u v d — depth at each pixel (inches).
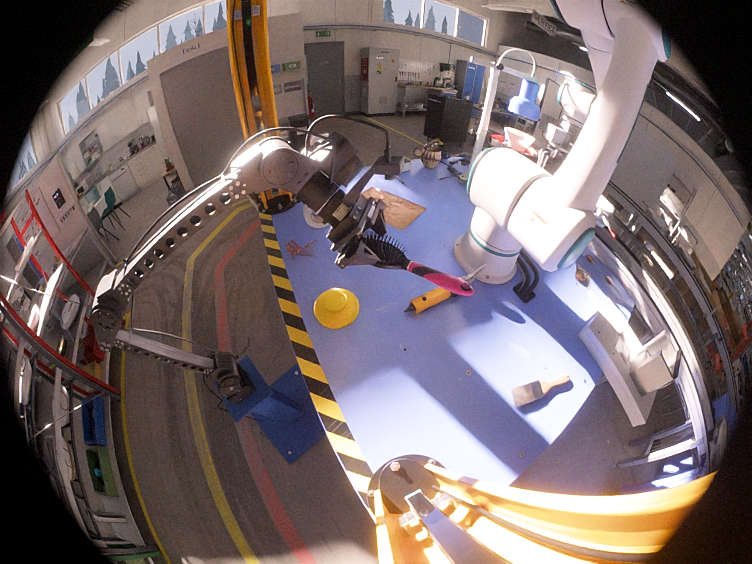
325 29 113.51
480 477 14.90
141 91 70.21
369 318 24.66
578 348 22.29
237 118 95.80
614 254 29.87
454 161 51.59
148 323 54.66
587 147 11.95
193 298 62.18
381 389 20.18
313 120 185.34
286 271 28.17
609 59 7.10
